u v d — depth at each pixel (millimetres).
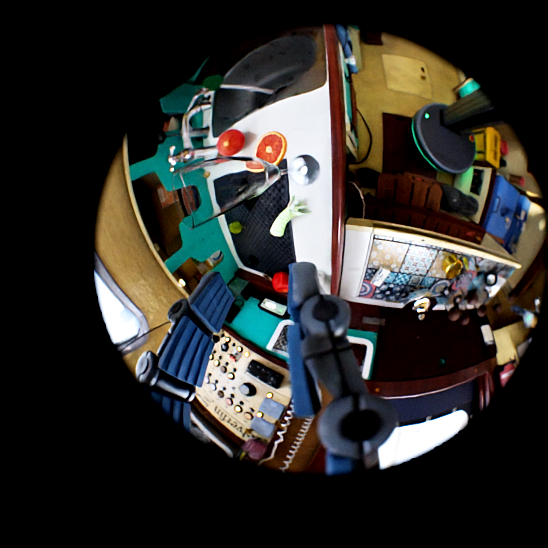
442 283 291
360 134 691
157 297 151
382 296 403
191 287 480
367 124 619
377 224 280
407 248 280
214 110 130
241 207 318
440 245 225
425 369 186
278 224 277
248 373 218
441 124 269
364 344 293
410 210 465
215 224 382
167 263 197
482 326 185
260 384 196
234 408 98
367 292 412
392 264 320
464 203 376
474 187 357
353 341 301
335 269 298
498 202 203
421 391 127
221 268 437
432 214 429
